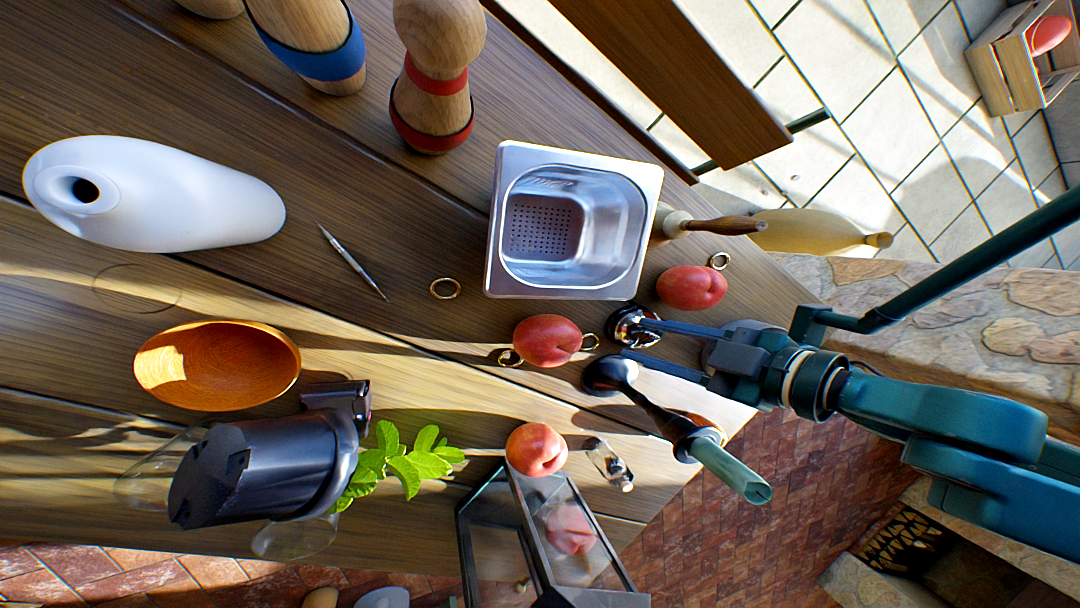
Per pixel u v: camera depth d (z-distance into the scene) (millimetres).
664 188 438
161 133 284
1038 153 1900
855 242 1165
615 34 337
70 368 315
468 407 454
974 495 178
